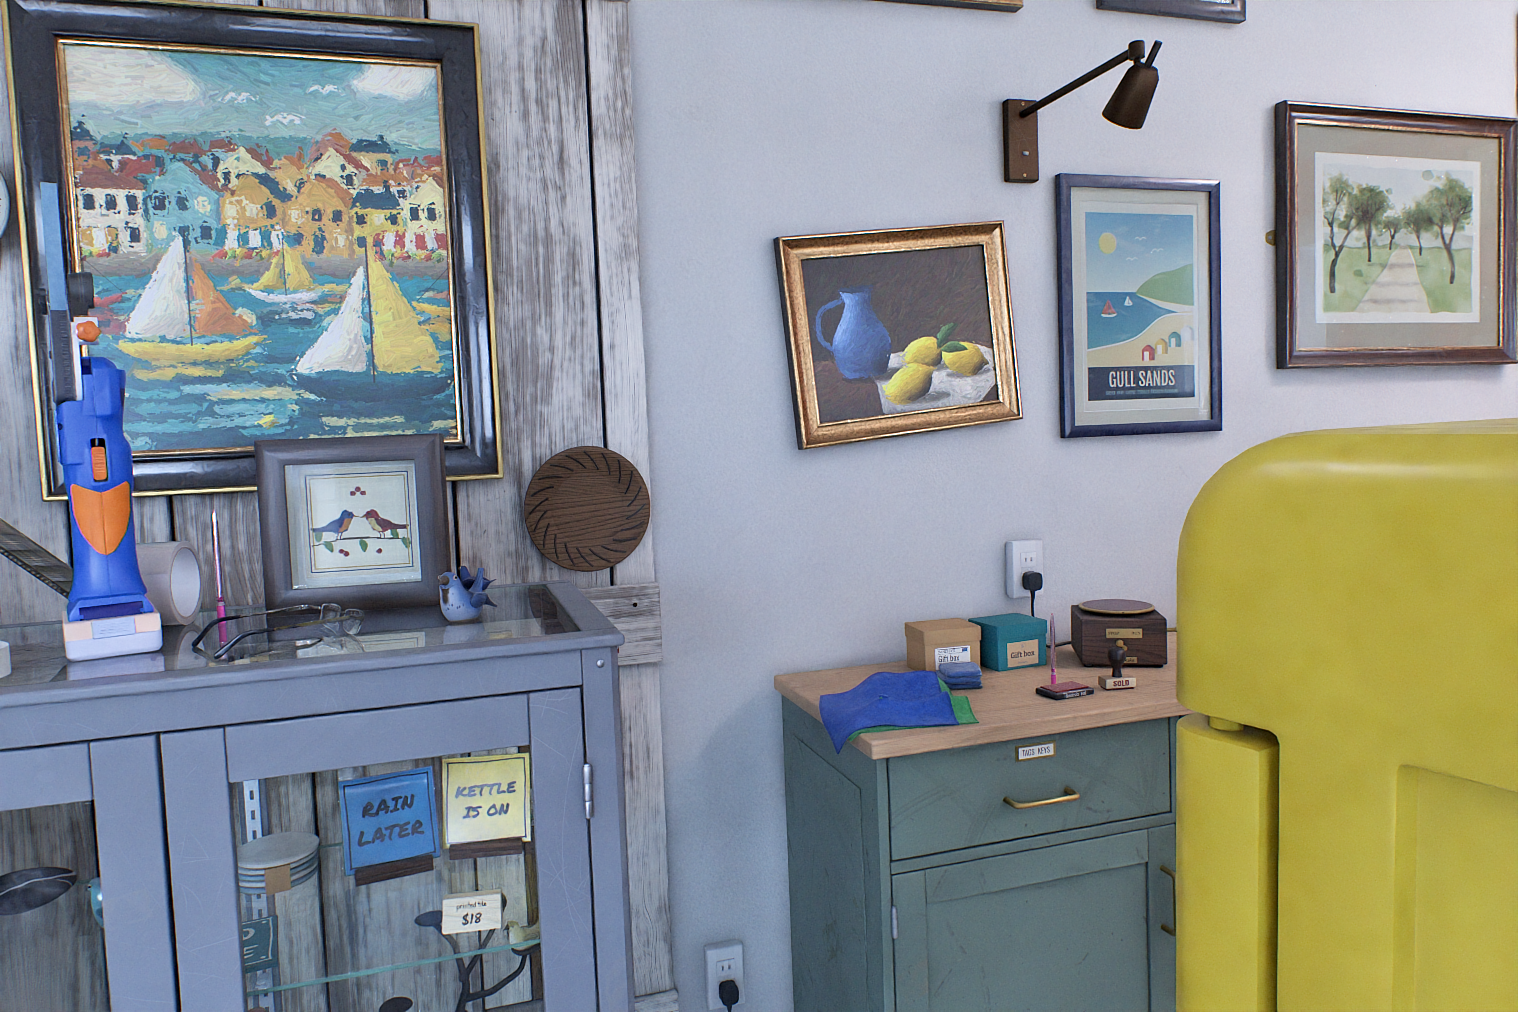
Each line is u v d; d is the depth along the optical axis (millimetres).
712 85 1828
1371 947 410
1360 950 414
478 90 1625
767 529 1897
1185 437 2165
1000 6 1961
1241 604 447
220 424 1557
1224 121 2158
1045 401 2060
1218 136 2155
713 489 1862
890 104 1931
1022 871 1570
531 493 1690
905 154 1945
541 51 1693
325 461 1150
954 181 1978
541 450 1723
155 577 1074
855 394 1920
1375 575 399
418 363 1638
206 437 1553
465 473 1653
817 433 1895
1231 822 458
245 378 1565
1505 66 2385
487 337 1653
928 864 1521
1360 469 403
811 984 1816
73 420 960
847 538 1945
